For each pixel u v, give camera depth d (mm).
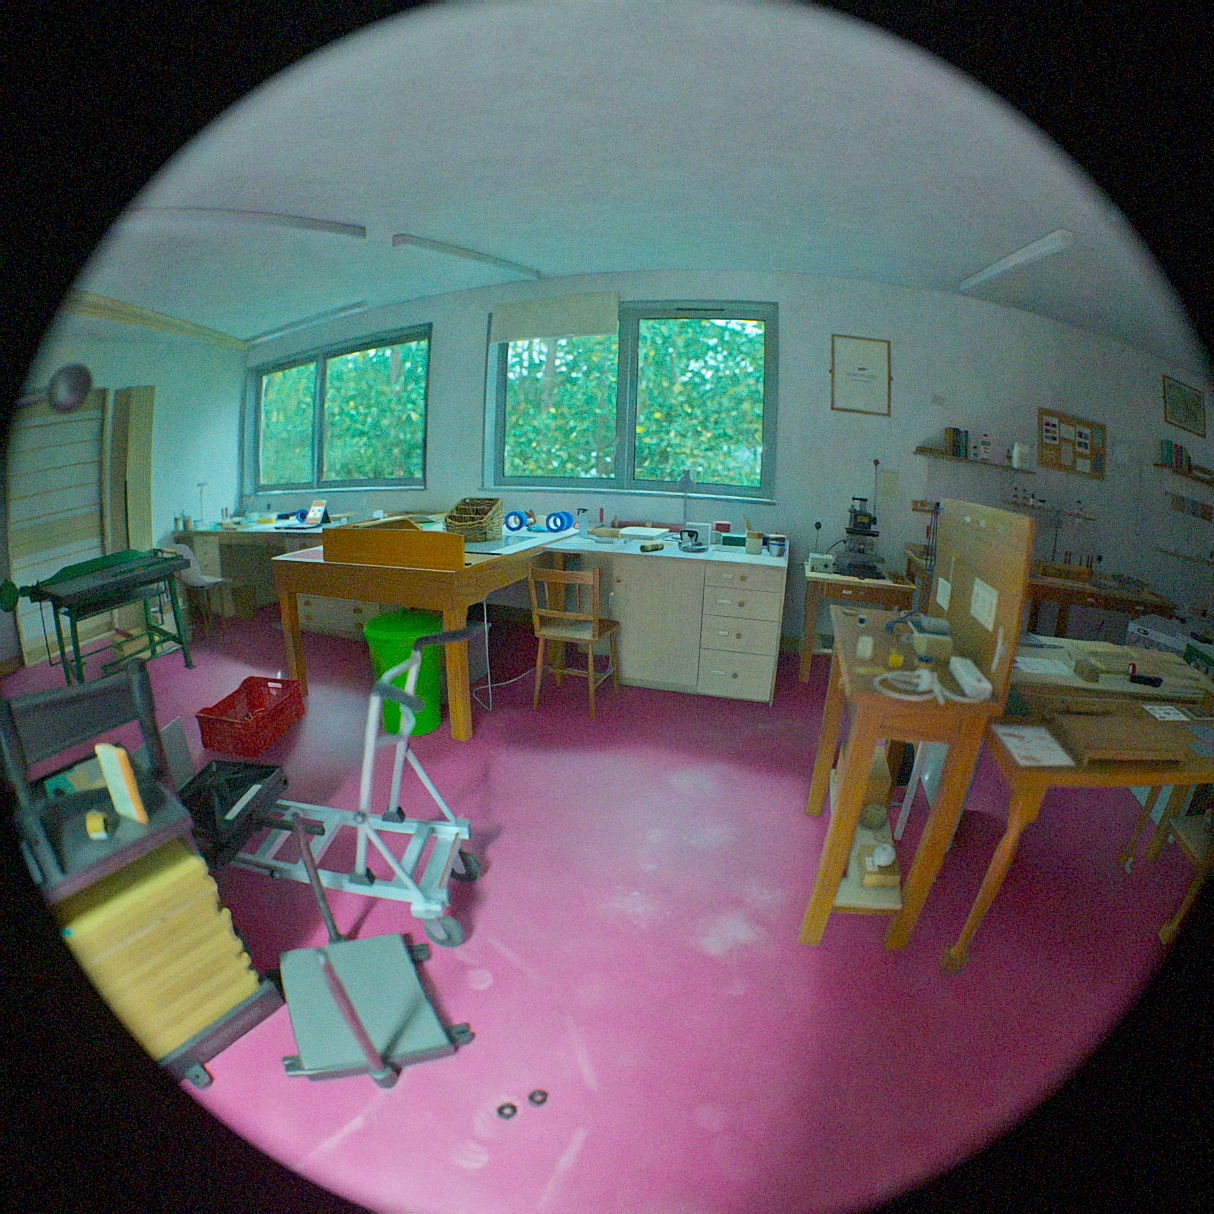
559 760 2738
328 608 4283
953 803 1324
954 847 1962
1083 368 3166
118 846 755
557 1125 930
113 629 4096
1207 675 3141
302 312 4071
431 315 4611
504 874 1895
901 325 3604
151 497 4446
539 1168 796
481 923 1637
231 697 2717
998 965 1292
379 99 933
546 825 2212
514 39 756
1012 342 3340
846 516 4106
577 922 1681
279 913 1494
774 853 2046
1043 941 1329
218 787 1529
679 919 1706
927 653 1517
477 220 2370
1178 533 3142
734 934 1628
